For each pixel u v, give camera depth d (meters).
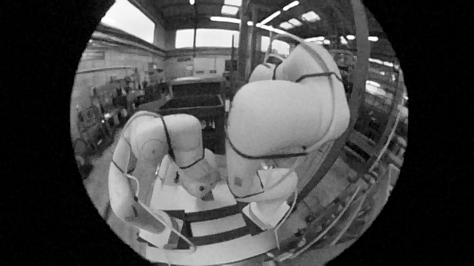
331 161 0.433
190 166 0.218
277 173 0.216
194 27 5.264
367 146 0.728
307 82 0.120
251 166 0.106
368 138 0.759
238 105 0.094
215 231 0.263
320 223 0.239
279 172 0.219
